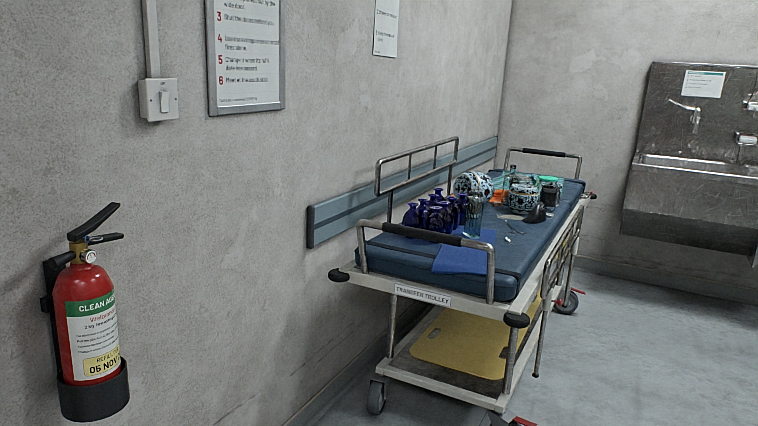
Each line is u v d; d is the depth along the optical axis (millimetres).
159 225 1309
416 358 2313
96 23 1077
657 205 3168
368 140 2207
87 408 1064
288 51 1639
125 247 1232
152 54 1187
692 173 3045
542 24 3727
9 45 942
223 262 1541
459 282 1737
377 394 2182
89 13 1061
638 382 2587
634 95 3576
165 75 1249
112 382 1080
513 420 1999
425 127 2738
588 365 2712
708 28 3312
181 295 1416
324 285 2089
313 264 1988
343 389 2394
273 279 1777
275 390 1905
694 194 3069
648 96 3471
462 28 2972
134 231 1247
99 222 1055
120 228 1211
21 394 1071
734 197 2986
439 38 2700
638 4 3447
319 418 2207
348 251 2219
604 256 3902
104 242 1180
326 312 2141
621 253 3845
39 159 1023
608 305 3418
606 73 3621
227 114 1452
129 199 1219
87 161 1111
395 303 2230
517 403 2376
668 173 3099
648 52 3484
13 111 966
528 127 3930
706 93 3327
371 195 2270
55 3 999
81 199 1114
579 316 3244
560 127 3831
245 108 1494
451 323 2626
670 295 3623
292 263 1861
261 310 1747
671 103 3423
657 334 3072
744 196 2964
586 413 2333
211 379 1583
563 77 3746
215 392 1610
